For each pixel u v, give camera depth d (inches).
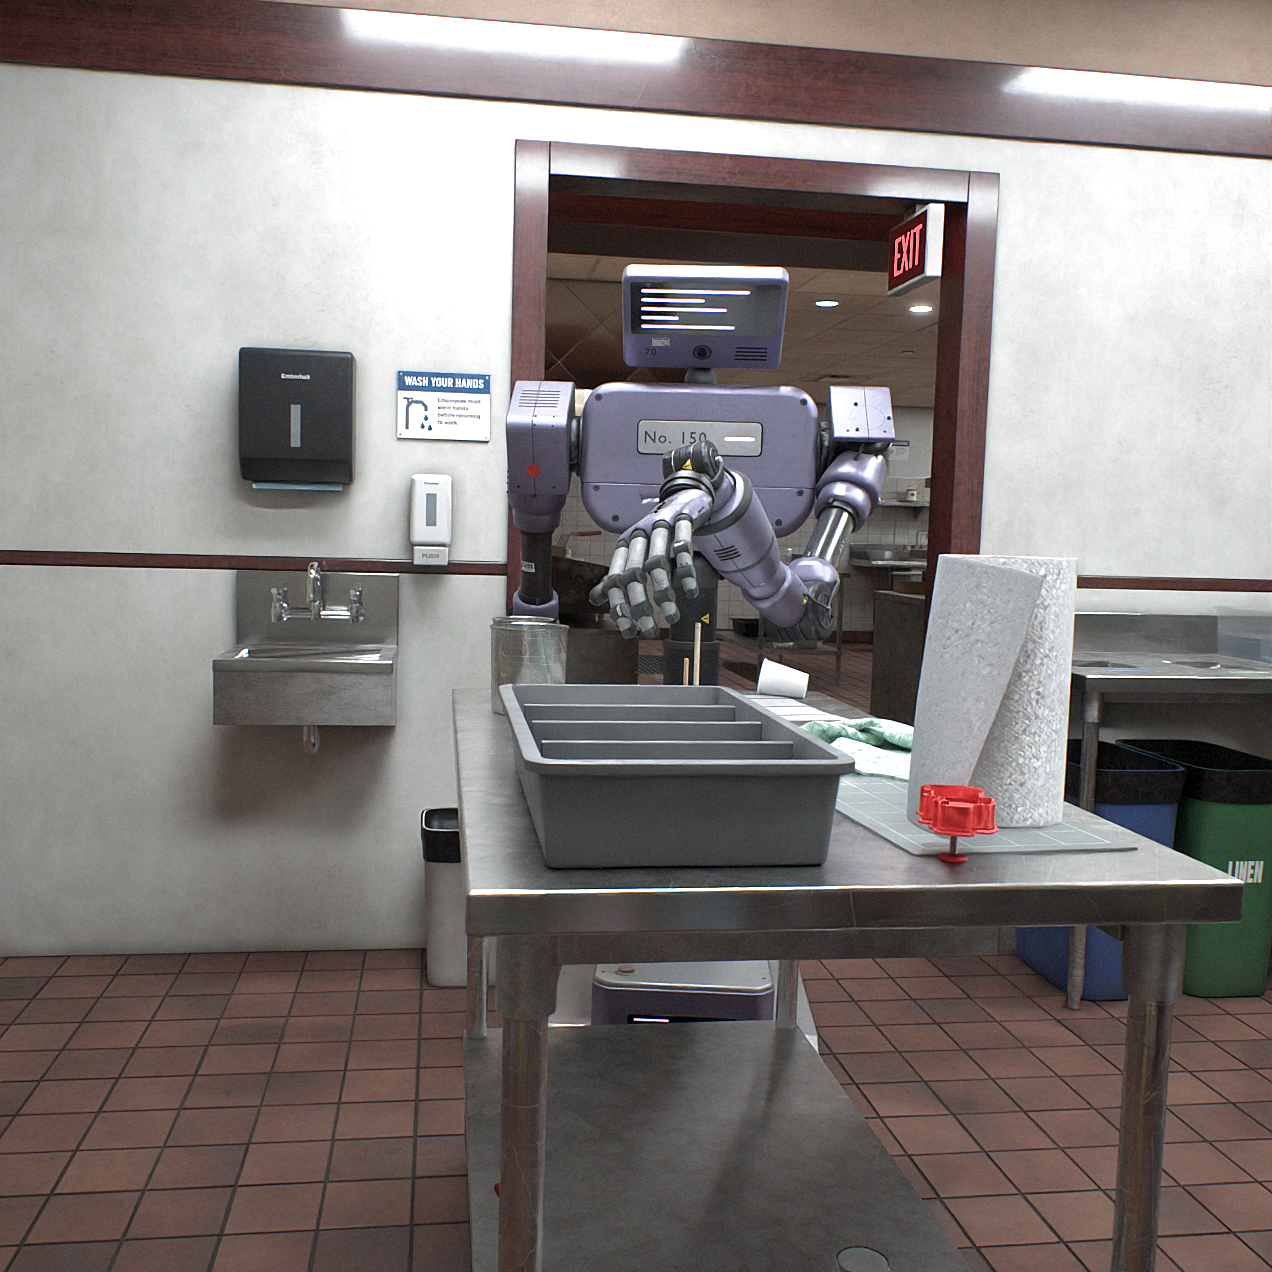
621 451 105.99
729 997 100.73
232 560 133.90
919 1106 105.03
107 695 133.36
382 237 133.03
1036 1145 98.79
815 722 66.84
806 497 105.76
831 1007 126.45
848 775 62.29
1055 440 145.68
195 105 129.23
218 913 137.11
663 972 103.60
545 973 42.57
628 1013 101.21
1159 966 45.68
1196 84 143.51
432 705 138.32
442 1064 110.60
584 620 320.87
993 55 140.33
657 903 41.76
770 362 106.47
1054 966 134.32
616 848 43.81
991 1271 81.91
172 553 132.97
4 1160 92.19
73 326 129.52
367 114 131.68
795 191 138.40
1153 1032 46.17
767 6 136.32
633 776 43.36
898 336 354.55
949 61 139.25
